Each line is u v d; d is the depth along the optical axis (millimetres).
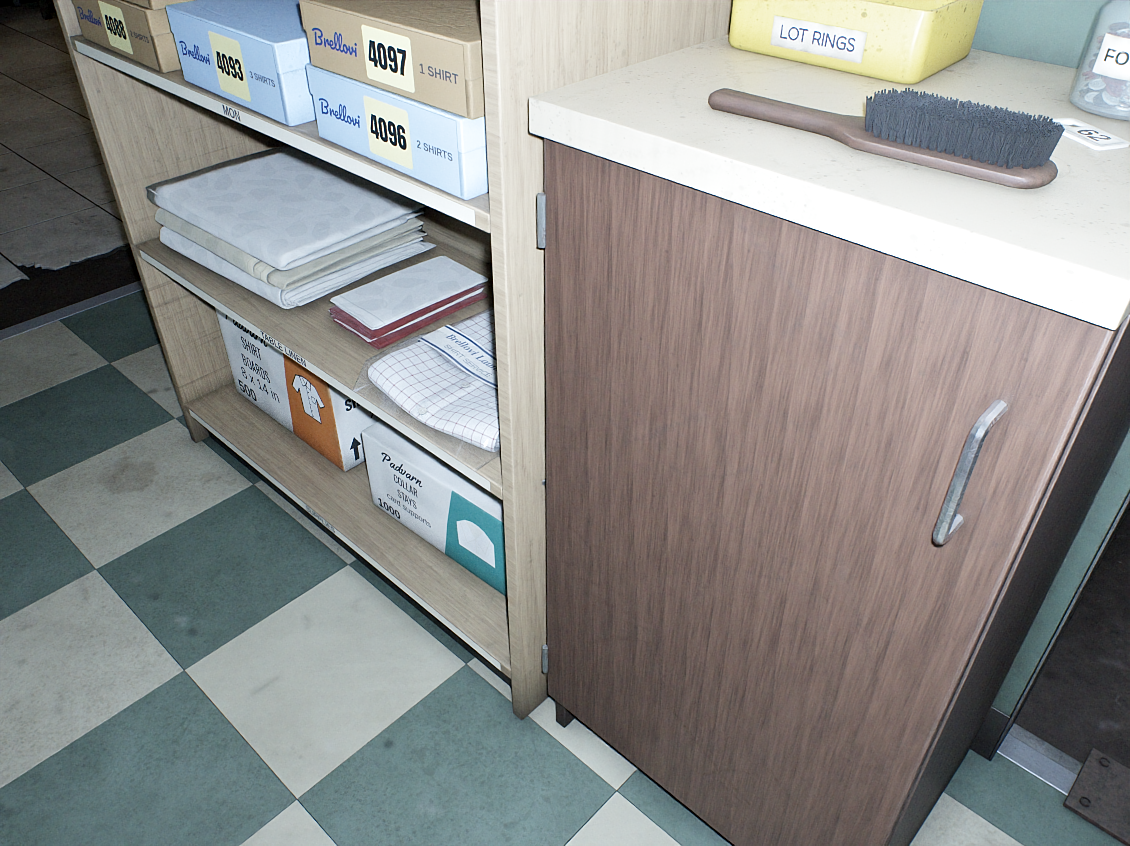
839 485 695
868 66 762
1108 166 607
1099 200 561
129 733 1265
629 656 1026
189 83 1140
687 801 1083
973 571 644
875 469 664
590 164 727
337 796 1191
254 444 1633
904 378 612
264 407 1698
